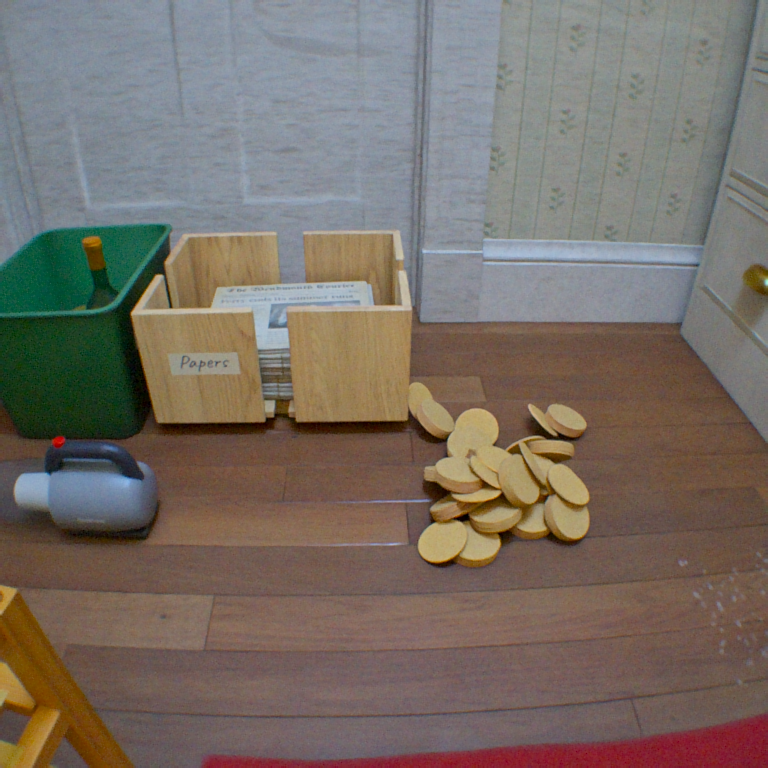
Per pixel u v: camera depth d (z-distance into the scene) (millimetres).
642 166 1188
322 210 1316
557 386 1159
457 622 734
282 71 1155
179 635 710
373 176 1276
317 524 868
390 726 622
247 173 1271
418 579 789
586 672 672
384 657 694
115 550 816
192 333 910
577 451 1002
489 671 678
